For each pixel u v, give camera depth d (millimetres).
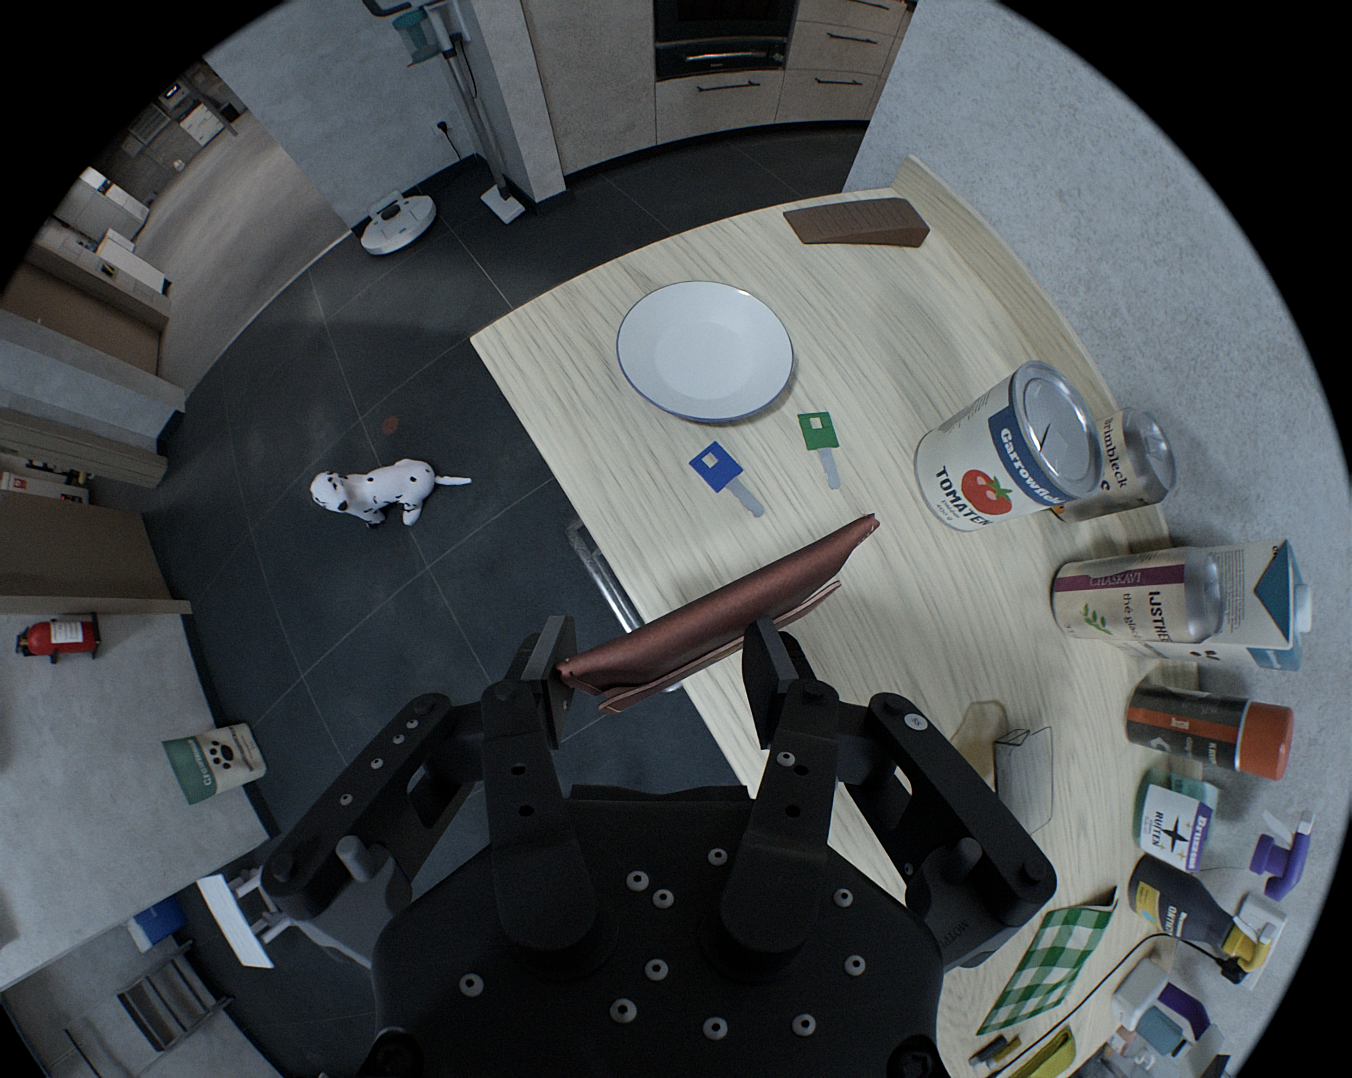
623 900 56
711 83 699
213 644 1229
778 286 248
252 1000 1334
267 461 1189
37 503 522
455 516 1169
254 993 1327
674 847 64
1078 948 237
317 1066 1338
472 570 1173
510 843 58
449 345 1147
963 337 242
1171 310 82
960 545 251
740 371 245
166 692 988
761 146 1054
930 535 252
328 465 1179
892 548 253
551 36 387
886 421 249
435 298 1141
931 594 253
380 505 1065
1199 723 153
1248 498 87
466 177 1109
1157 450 131
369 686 1201
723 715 262
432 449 1163
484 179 1108
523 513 1161
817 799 63
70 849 384
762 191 1073
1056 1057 241
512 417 1151
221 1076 920
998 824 58
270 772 1236
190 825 874
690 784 1173
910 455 250
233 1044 1177
